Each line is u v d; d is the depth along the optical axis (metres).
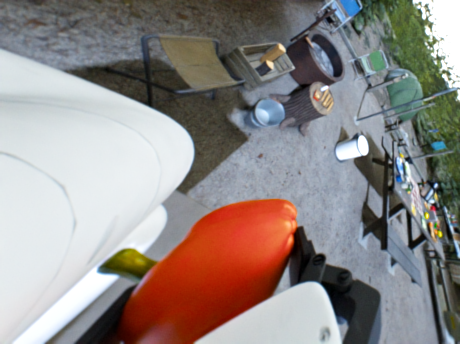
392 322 2.050
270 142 1.427
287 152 1.541
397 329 2.092
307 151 1.763
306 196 1.557
